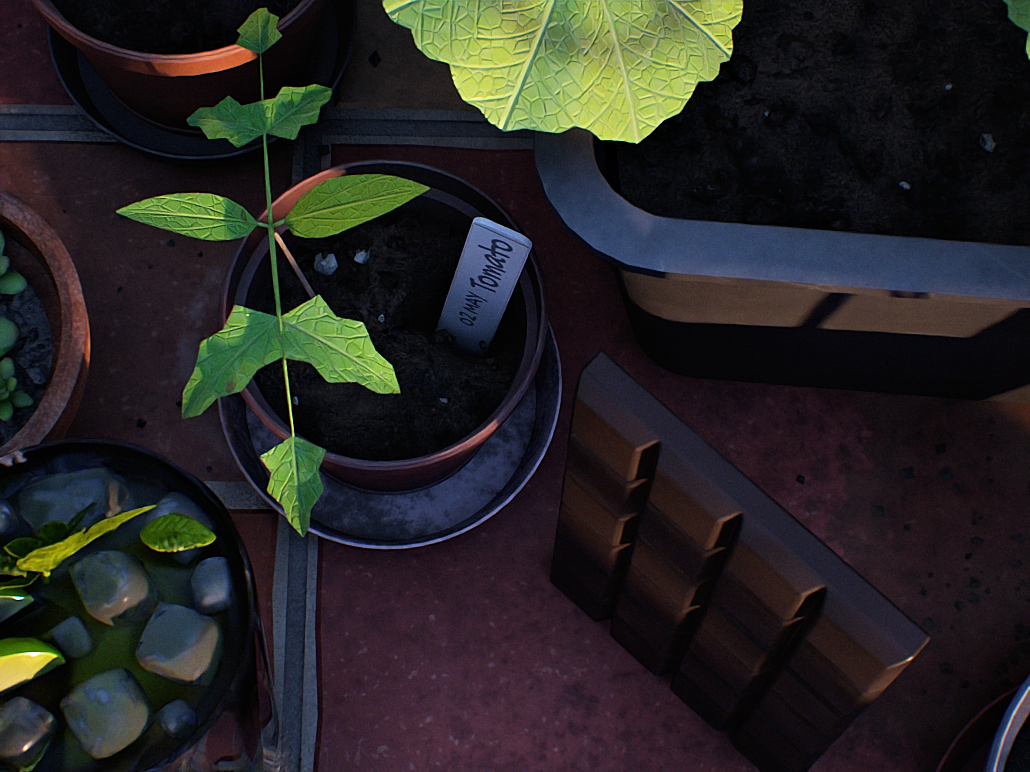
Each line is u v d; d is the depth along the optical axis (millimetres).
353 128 679
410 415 586
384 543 618
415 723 620
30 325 587
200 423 645
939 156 532
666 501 476
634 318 609
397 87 682
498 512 640
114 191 668
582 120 468
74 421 644
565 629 629
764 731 573
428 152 675
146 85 622
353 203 495
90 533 465
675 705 624
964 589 635
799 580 456
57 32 667
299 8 594
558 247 666
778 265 489
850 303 544
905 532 640
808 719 529
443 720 620
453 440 587
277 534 637
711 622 527
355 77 682
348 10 672
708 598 518
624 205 493
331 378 492
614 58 476
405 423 586
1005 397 642
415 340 594
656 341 615
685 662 580
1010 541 640
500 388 591
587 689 624
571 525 558
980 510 643
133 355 651
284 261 602
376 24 688
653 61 478
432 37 461
